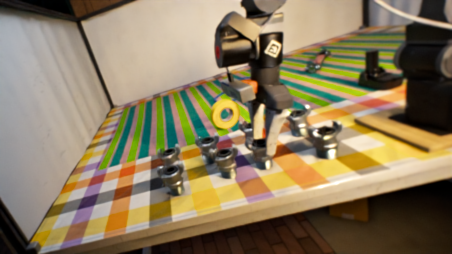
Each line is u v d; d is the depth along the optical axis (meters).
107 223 0.479
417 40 0.401
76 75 1.074
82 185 0.664
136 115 1.142
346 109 0.582
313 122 0.577
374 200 1.272
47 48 0.857
